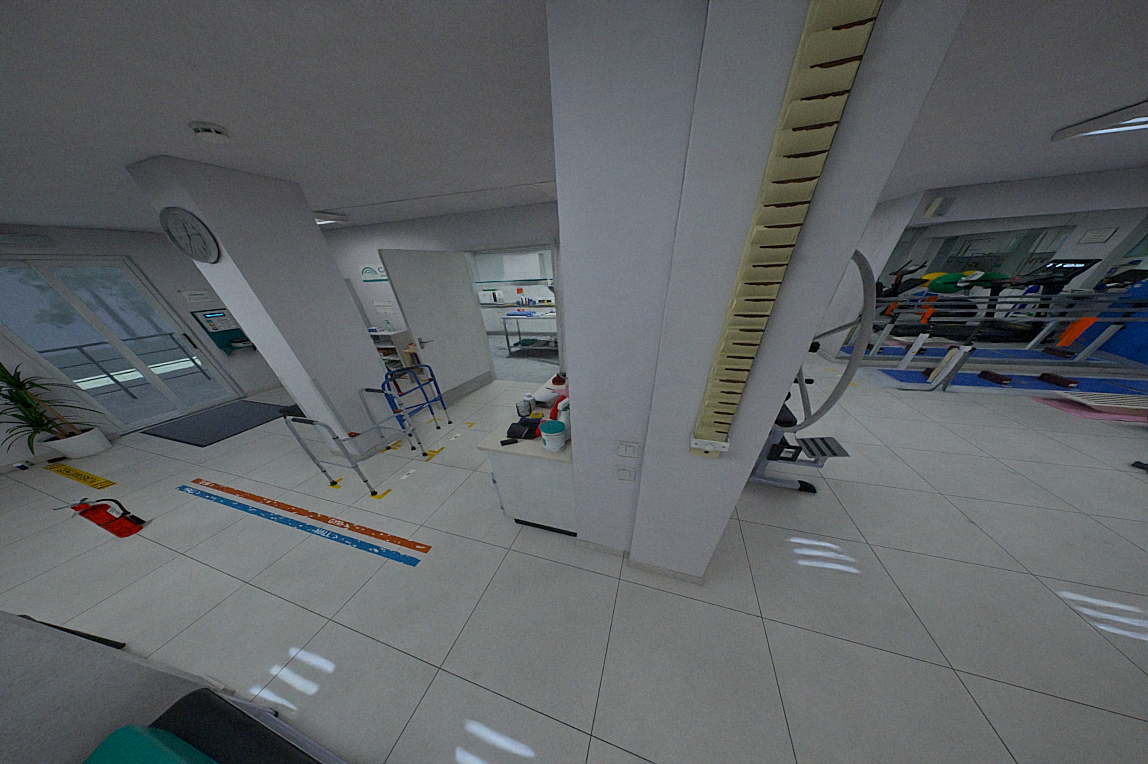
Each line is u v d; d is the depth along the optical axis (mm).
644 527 1314
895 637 1205
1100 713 984
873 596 1353
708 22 478
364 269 3780
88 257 2907
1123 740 929
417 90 990
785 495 1950
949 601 1318
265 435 3069
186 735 770
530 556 1626
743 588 1413
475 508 1976
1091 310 2993
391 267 2566
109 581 1608
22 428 2692
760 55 481
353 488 2225
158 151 1331
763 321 676
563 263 808
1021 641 1173
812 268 618
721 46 488
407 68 882
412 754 974
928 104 1267
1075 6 780
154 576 1623
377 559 1654
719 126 540
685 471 1050
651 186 656
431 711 1068
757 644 1206
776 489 2005
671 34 525
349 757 974
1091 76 1117
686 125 585
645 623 1296
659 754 948
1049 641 1169
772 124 520
